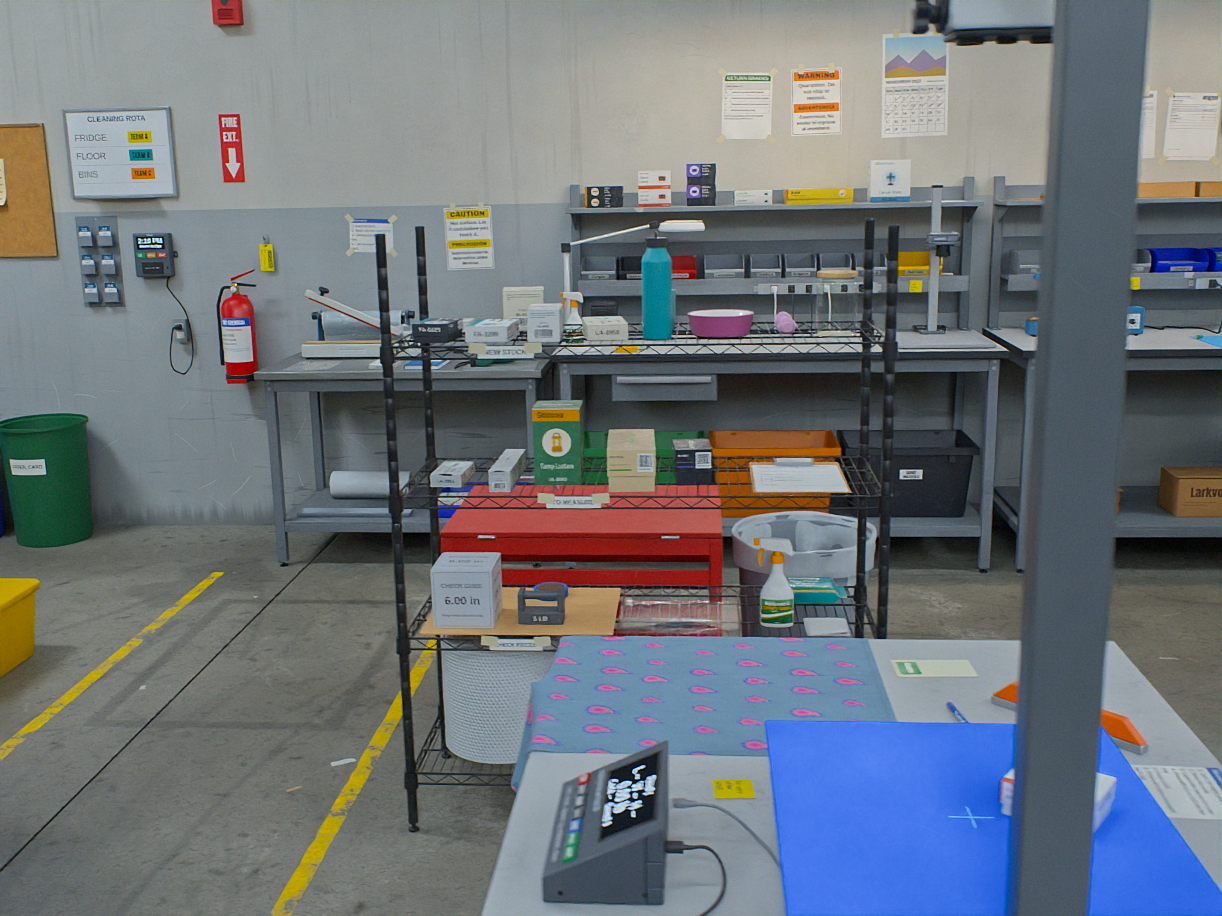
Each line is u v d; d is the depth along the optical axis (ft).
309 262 19.357
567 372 17.026
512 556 13.853
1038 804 3.515
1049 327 3.242
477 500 13.122
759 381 19.227
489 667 10.549
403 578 10.236
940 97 18.134
